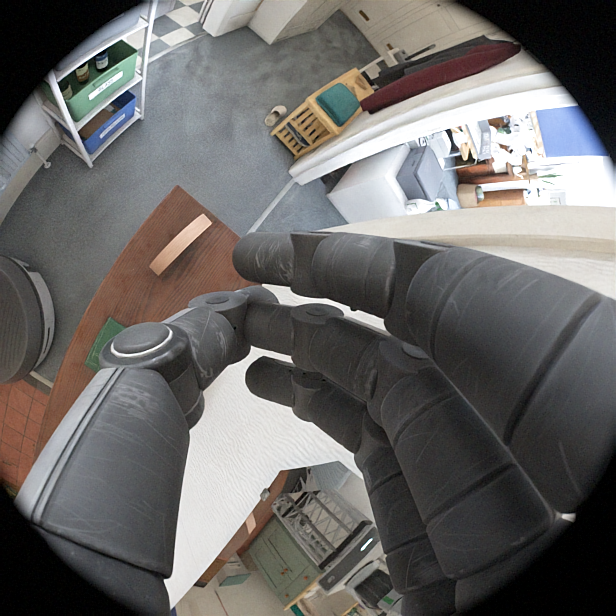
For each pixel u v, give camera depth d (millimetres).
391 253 54
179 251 350
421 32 1291
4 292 481
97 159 812
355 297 62
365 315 317
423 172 1198
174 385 57
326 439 249
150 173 1003
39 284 673
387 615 79
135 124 875
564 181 1847
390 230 352
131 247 420
